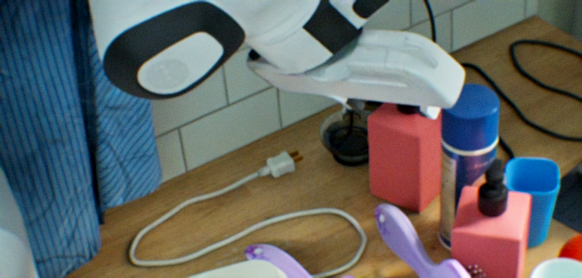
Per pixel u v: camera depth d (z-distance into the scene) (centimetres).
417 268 120.1
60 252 127.7
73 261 130.5
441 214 129.2
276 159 143.8
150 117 124.9
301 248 133.2
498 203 114.5
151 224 137.6
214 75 140.1
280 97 148.7
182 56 80.8
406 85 89.4
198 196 142.1
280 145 149.3
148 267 132.4
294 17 82.9
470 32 163.9
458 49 164.4
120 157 125.7
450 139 120.3
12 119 116.3
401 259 130.4
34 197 122.1
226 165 146.7
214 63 82.3
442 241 131.5
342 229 135.3
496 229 115.0
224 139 146.9
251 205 140.0
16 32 109.6
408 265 129.5
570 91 154.2
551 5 173.1
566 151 143.8
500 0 164.0
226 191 141.8
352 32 85.7
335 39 85.6
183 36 79.2
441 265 116.6
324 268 130.2
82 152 122.1
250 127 148.5
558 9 174.6
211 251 133.9
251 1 80.1
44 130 117.6
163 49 79.5
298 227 136.2
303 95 151.0
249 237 135.4
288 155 144.2
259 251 128.2
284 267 124.9
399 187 135.4
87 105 122.0
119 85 83.3
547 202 124.2
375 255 131.3
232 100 144.1
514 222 115.6
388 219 123.4
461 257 117.8
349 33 85.6
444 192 126.2
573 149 144.1
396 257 130.8
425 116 97.1
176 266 132.2
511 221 115.6
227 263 132.0
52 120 117.2
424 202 135.7
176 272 131.4
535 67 159.4
